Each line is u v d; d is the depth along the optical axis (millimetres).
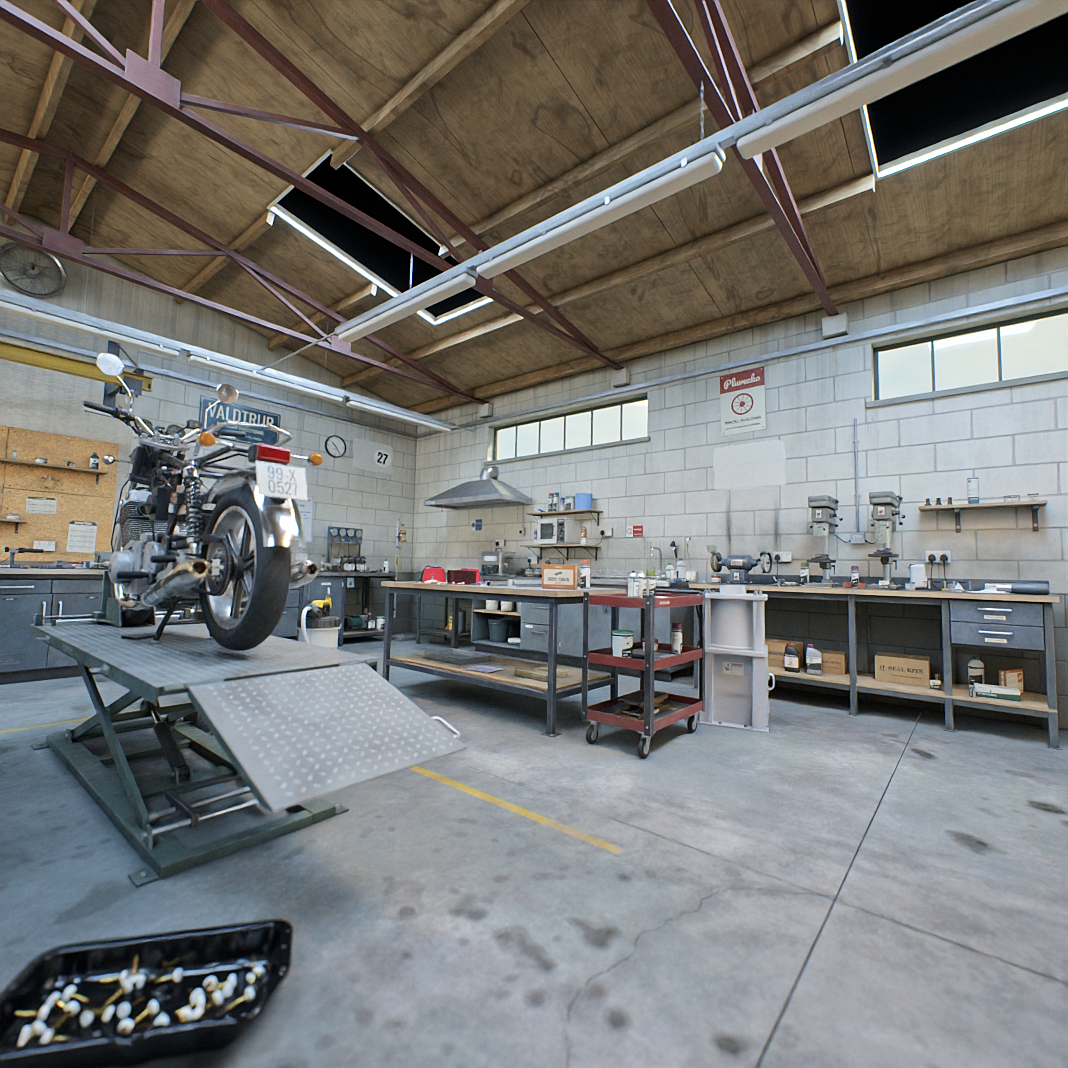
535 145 3569
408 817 2111
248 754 1382
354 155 3845
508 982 1280
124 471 5456
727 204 3804
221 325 6201
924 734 3397
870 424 4421
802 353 4797
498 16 2750
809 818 2182
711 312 4965
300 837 1937
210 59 3312
